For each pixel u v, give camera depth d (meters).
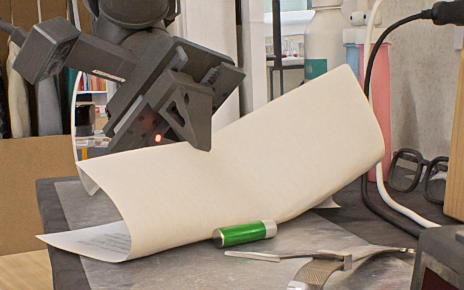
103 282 0.585
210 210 0.659
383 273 0.570
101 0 0.764
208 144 0.722
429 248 0.397
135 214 0.615
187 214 0.642
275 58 2.246
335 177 0.743
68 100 2.955
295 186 0.727
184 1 2.179
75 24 1.248
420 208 0.768
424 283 0.394
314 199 0.734
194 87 0.719
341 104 0.755
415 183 0.816
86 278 0.607
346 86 0.758
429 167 0.798
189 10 2.179
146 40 0.762
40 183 1.017
